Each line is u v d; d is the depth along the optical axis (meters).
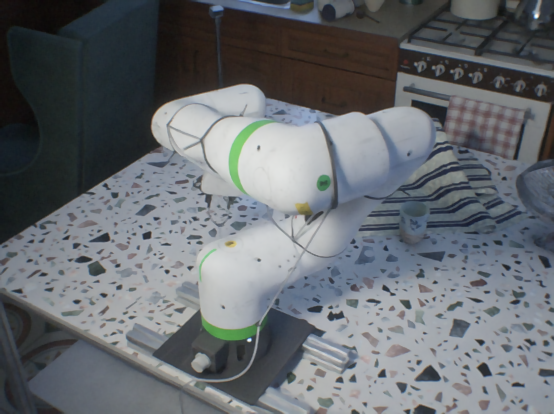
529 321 1.488
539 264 1.663
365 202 1.080
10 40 1.956
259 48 2.906
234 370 1.303
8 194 2.280
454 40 2.524
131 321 1.487
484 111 2.410
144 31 2.387
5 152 2.665
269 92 3.010
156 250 1.711
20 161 2.601
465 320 1.490
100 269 1.645
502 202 1.898
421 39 2.495
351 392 1.315
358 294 1.565
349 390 1.320
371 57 2.643
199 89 3.212
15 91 3.545
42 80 2.014
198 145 1.104
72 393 1.921
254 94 1.295
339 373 1.353
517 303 1.539
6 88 3.489
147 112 2.685
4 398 2.195
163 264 1.662
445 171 1.916
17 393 1.890
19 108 3.600
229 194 1.513
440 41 2.461
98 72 2.122
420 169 1.965
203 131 1.092
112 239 1.752
